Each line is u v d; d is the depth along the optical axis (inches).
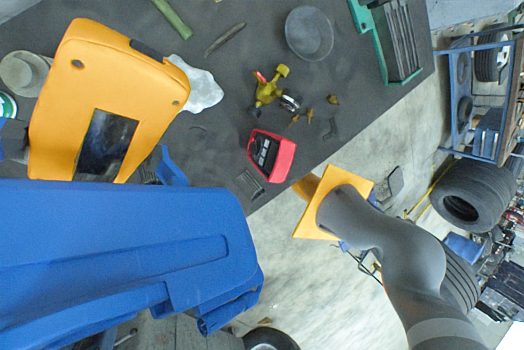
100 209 2.94
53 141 3.15
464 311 38.78
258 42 16.93
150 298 2.38
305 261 81.56
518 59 49.56
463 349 8.74
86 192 2.92
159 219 3.70
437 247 16.05
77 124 3.13
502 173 84.37
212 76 16.10
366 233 21.72
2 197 2.00
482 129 73.65
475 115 108.02
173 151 16.97
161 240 3.44
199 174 18.57
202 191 5.15
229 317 3.66
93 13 11.27
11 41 9.68
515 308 279.99
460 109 82.84
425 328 10.79
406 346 376.69
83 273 2.27
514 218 332.28
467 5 31.77
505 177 83.26
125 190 3.53
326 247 84.20
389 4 18.11
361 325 151.22
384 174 85.37
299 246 76.55
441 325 10.31
